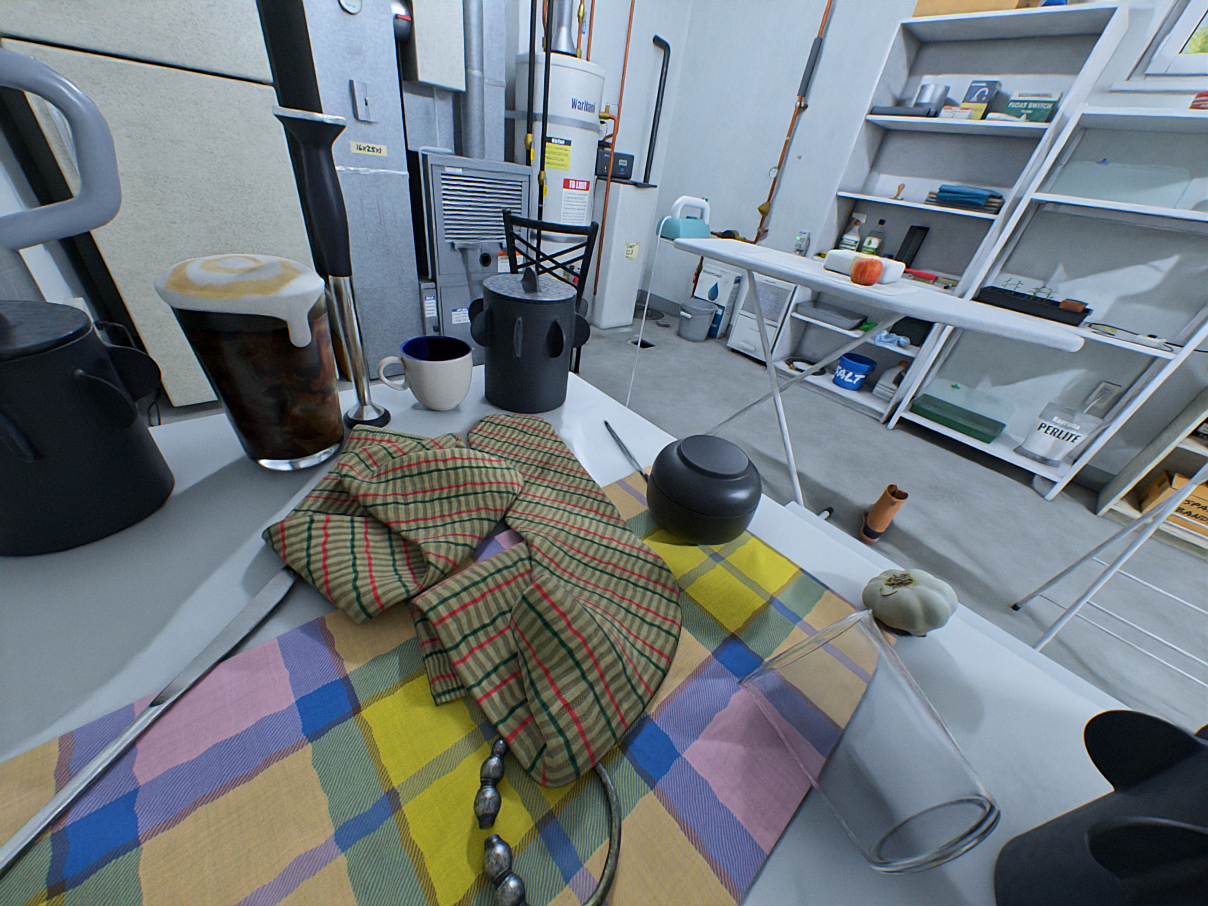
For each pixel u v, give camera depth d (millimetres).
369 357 2122
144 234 1440
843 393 2679
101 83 1244
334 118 270
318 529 261
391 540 278
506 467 333
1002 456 2165
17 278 426
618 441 423
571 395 497
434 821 173
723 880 170
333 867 159
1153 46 1790
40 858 151
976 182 2223
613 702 205
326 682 210
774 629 269
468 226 2078
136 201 1394
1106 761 160
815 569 318
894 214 2509
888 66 2134
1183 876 124
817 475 2000
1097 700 278
